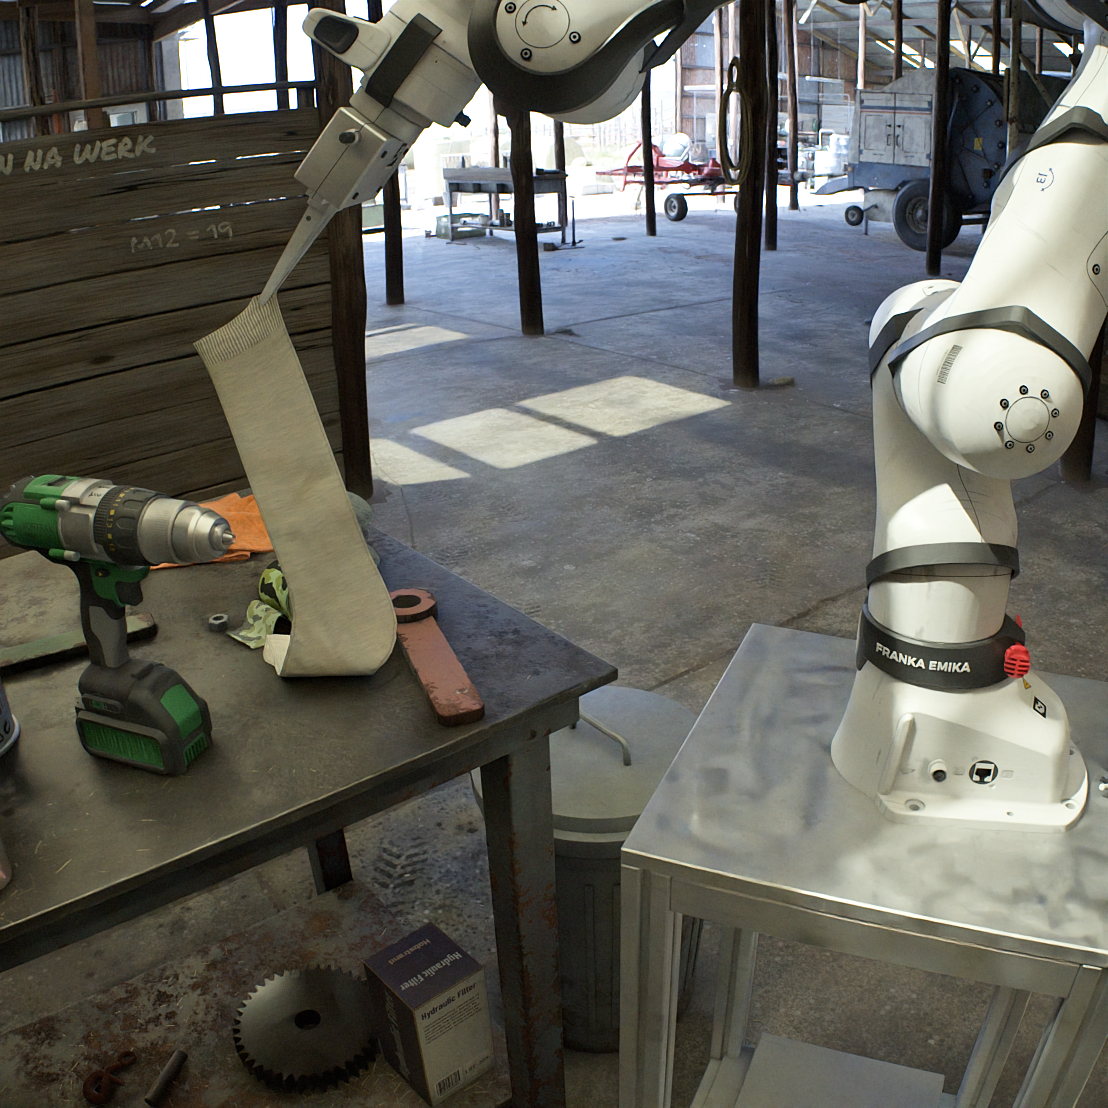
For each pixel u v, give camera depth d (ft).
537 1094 3.655
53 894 2.030
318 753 2.548
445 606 3.301
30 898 2.013
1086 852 2.290
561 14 1.733
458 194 56.700
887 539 2.384
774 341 20.110
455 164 59.784
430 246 37.846
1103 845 2.306
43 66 33.111
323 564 2.732
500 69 1.814
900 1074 3.707
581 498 12.095
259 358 2.503
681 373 17.674
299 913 4.852
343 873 5.049
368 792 2.602
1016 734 2.375
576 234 39.952
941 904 2.179
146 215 9.514
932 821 2.435
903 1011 4.977
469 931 5.703
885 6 68.713
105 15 33.312
